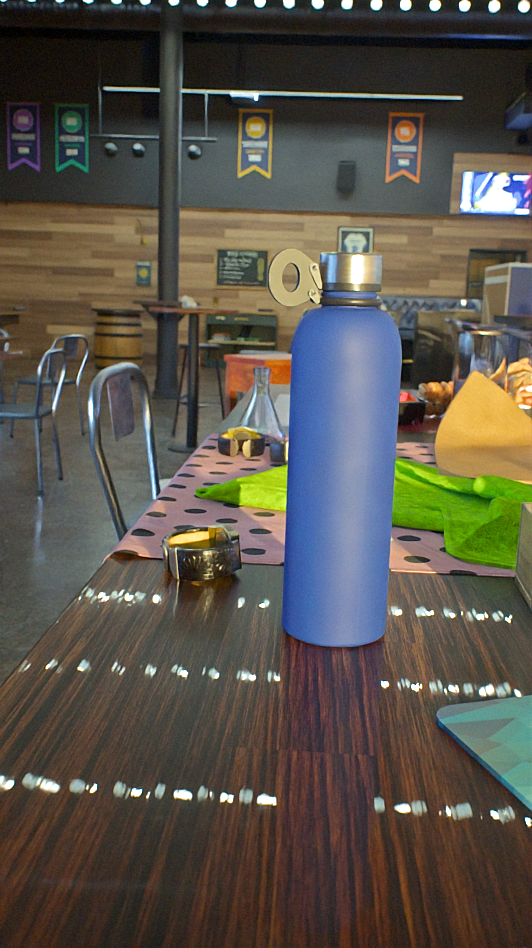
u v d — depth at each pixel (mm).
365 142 14625
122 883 358
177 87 9583
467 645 622
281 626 644
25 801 413
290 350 6468
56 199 15069
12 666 2793
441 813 416
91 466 6039
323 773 446
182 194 14939
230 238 15010
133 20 11513
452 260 14877
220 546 732
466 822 409
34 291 15358
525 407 1615
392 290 15021
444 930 338
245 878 364
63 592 3494
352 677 561
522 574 735
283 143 14699
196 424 6829
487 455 1388
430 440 1554
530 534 712
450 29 11341
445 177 14658
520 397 1638
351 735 487
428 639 630
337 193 14798
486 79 14347
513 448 1467
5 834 388
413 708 522
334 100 14532
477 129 14494
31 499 5024
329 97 14528
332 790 431
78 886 356
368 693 539
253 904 349
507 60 14278
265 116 14624
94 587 714
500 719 504
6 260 15286
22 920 336
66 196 15051
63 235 15154
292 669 570
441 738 487
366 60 14393
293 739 480
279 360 5131
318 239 14933
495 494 1004
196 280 15170
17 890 352
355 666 579
